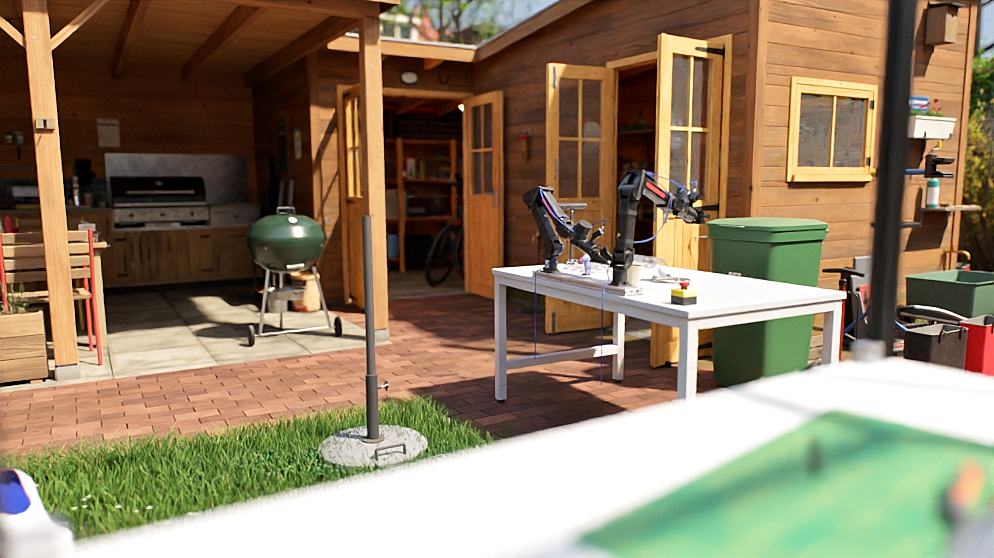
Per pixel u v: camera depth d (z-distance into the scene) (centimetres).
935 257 553.9
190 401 382.7
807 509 73.5
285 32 622.0
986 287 468.7
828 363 289.0
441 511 74.1
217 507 247.6
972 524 67.4
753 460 86.5
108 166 789.5
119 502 261.1
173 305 687.3
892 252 130.9
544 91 623.4
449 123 933.6
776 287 299.6
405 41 655.8
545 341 522.6
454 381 418.4
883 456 87.5
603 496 77.4
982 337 408.6
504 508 74.7
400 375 433.1
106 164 788.3
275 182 770.2
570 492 78.5
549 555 65.2
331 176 668.5
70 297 422.2
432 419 347.5
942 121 507.2
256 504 256.7
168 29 607.3
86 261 450.3
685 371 250.6
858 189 494.7
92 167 782.4
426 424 324.1
